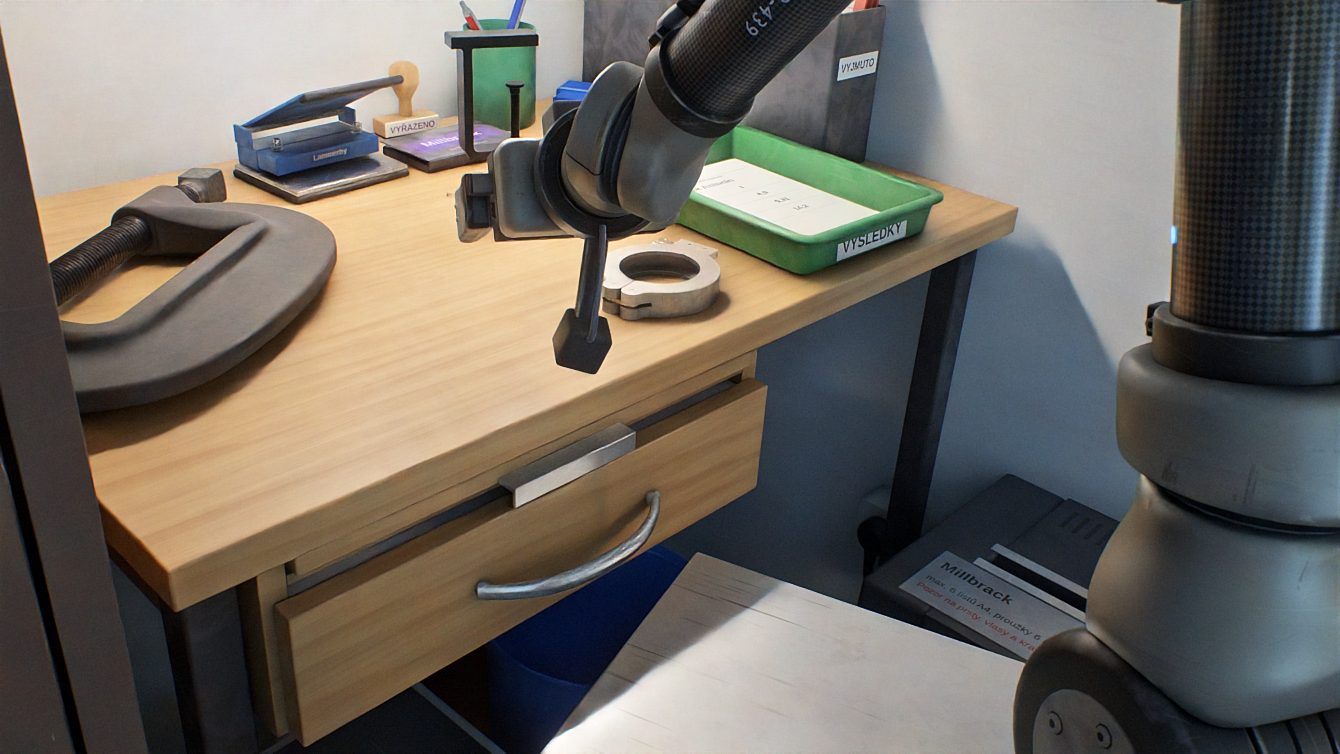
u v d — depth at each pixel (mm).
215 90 1029
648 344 760
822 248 870
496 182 617
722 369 817
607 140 496
